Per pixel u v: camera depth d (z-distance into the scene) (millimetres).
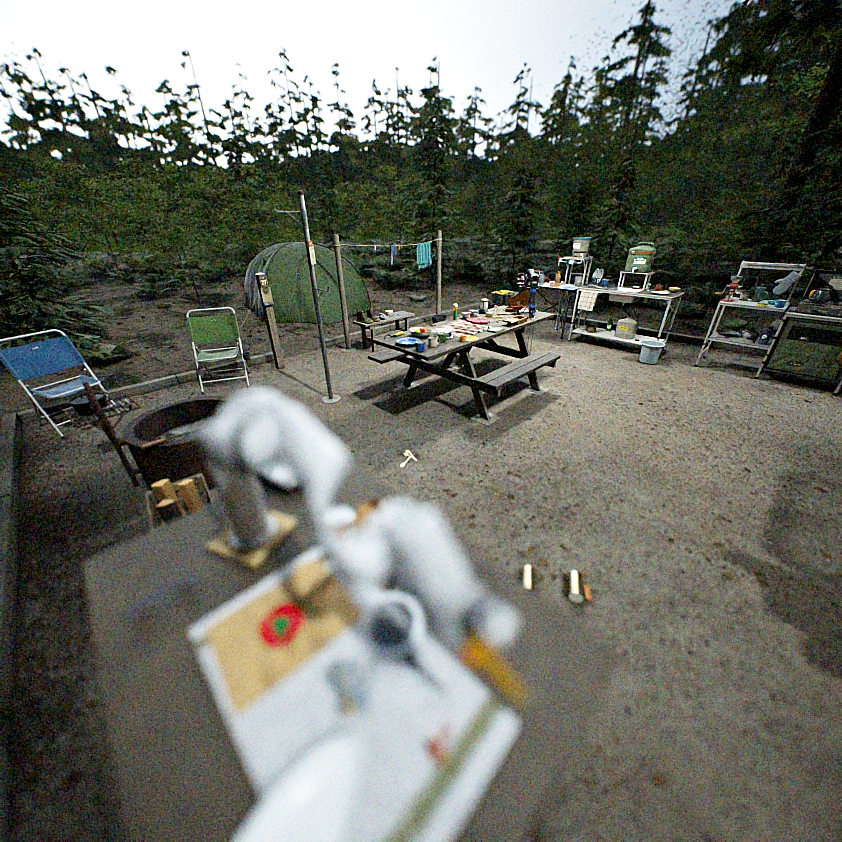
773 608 1829
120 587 913
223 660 742
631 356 5200
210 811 562
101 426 2487
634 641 1696
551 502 2538
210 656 760
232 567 961
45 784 1289
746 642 1685
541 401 3952
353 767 592
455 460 3000
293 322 6947
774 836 1156
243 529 984
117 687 715
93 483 2795
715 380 4393
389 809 558
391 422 3585
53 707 1495
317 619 822
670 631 1734
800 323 3981
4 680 1532
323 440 581
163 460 2501
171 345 5663
